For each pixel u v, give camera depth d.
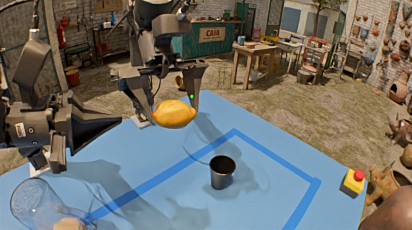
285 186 0.514
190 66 0.313
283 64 4.657
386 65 3.850
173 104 0.286
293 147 0.665
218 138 0.688
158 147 0.627
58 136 0.172
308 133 2.127
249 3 6.127
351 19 4.147
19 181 0.413
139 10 0.241
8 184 0.389
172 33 0.221
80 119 0.187
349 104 3.006
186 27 0.223
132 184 0.492
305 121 2.348
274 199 0.476
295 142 0.690
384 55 3.771
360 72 4.616
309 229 0.391
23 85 0.131
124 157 0.574
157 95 2.682
